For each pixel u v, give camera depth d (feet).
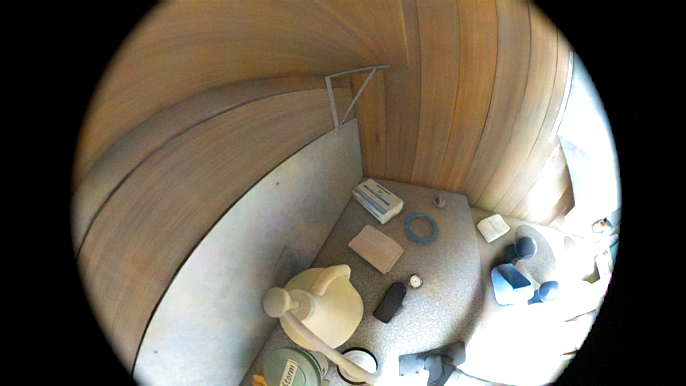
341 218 1.875
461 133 1.211
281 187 0.869
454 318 0.715
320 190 1.330
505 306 0.623
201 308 0.349
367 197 1.792
